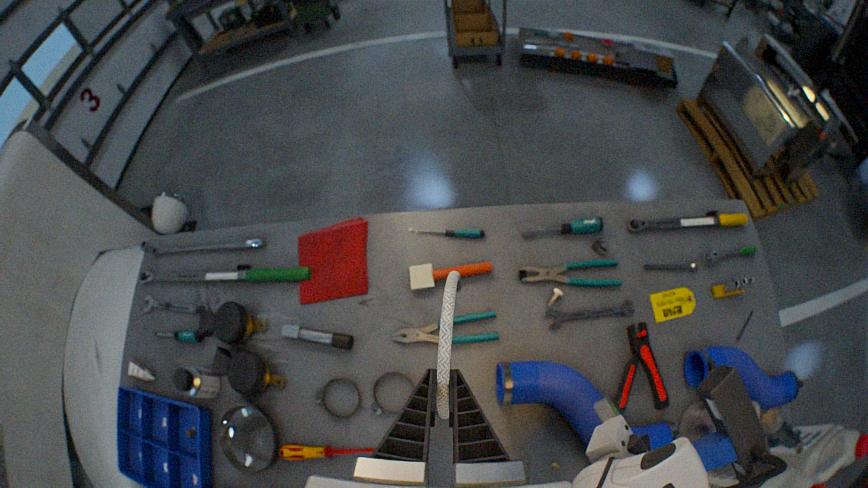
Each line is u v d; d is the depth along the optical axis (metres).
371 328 0.644
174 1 2.728
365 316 0.656
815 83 1.285
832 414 0.776
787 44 2.429
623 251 0.639
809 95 0.930
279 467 0.538
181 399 0.615
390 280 0.682
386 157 1.999
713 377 0.173
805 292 1.198
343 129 2.163
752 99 1.236
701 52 2.242
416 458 0.124
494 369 0.582
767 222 1.455
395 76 2.347
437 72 2.307
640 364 0.538
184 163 2.340
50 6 1.003
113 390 0.659
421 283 0.652
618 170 1.762
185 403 0.610
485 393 0.565
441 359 0.160
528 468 0.494
